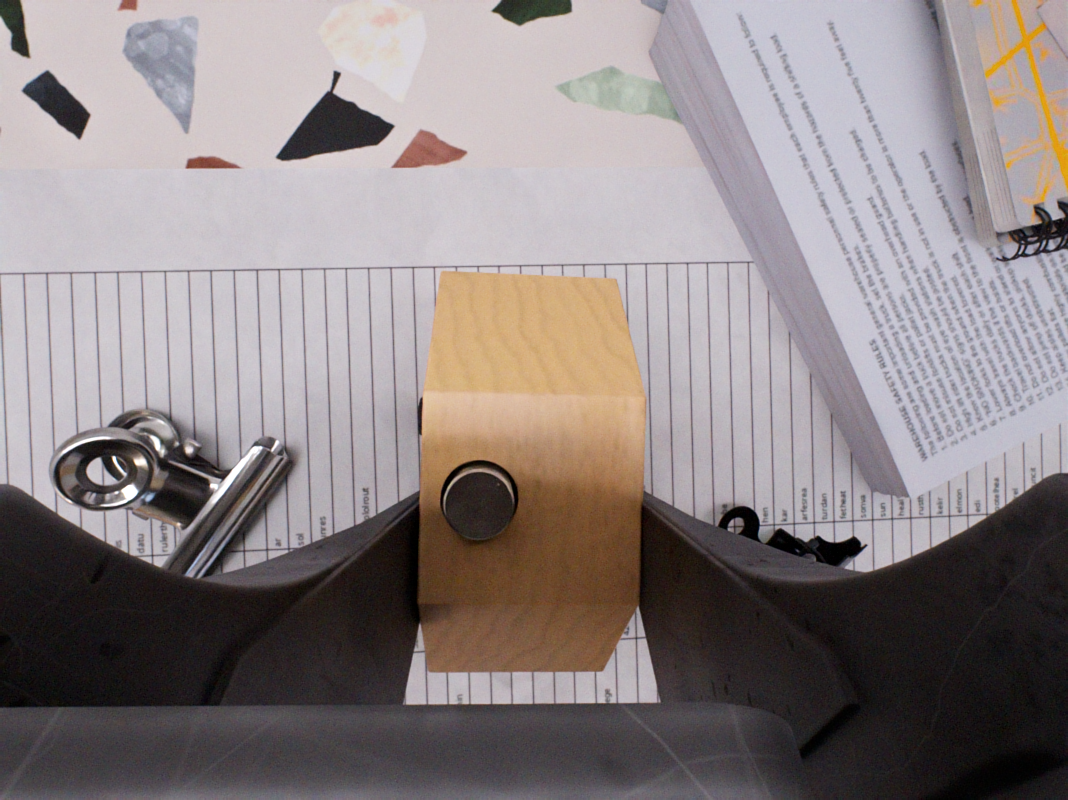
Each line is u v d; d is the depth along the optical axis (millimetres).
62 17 212
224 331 217
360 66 220
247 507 209
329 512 220
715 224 230
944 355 204
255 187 217
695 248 230
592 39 226
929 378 204
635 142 228
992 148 183
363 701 87
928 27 203
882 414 203
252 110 217
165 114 215
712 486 231
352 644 82
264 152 218
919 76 203
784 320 232
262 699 56
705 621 83
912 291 203
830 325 204
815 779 56
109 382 214
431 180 222
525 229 225
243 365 218
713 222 230
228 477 201
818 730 53
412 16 221
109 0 213
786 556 78
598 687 229
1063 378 208
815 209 200
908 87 203
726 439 231
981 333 205
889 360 203
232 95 217
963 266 205
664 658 107
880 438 206
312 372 219
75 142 213
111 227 214
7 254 211
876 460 216
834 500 235
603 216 227
